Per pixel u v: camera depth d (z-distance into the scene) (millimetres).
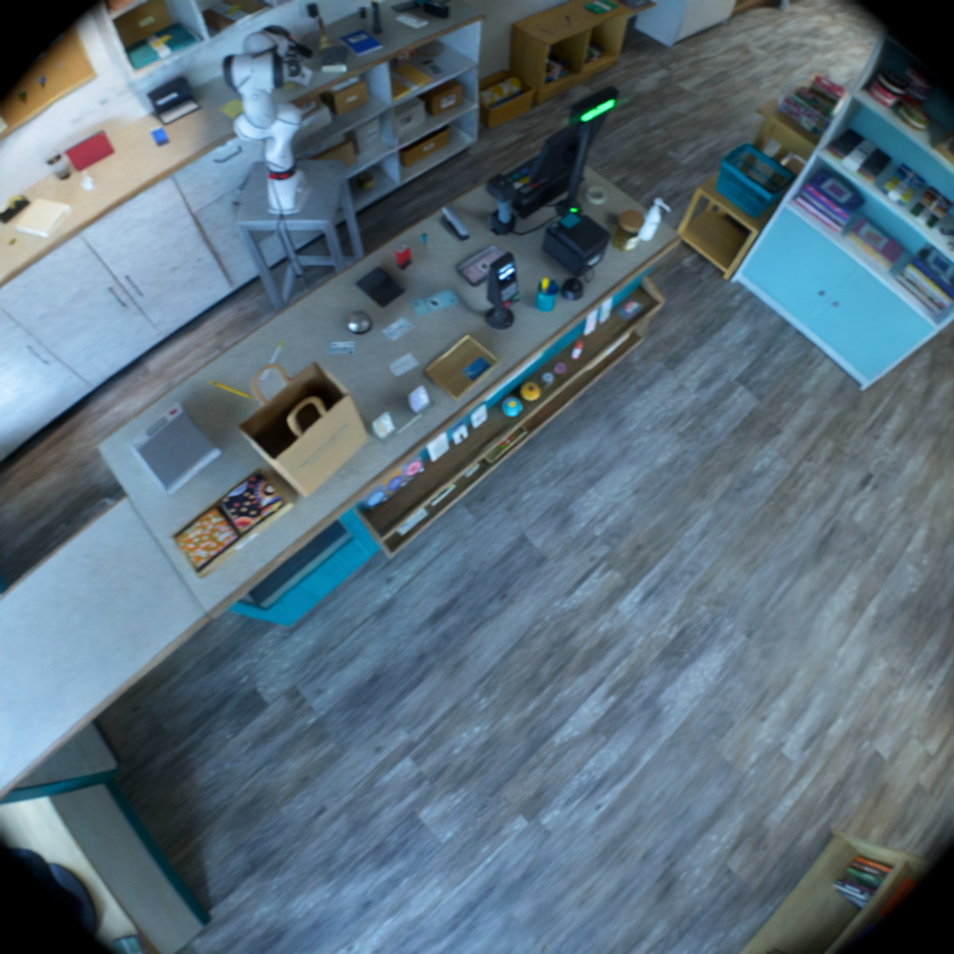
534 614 2342
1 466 2505
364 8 2439
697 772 2120
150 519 1513
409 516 1828
